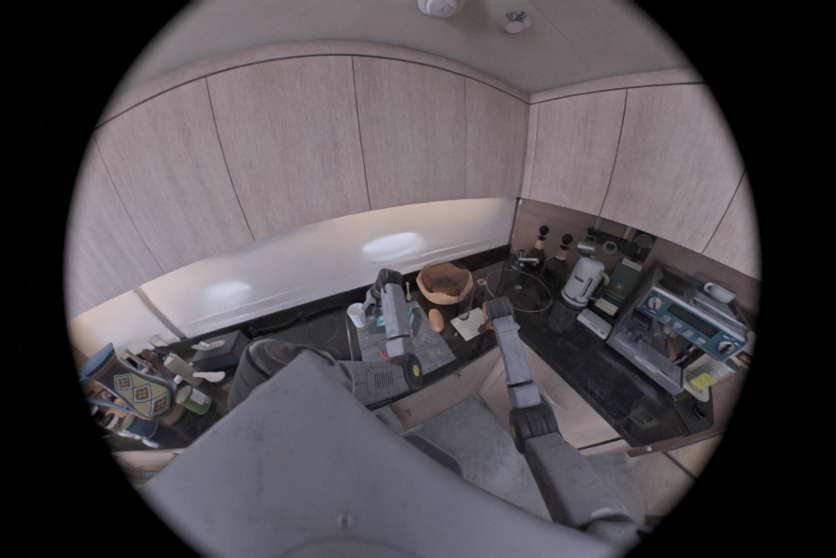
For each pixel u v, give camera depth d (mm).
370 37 234
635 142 245
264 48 167
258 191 341
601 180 394
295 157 346
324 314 804
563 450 141
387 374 316
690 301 193
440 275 993
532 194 695
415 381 378
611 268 599
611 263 594
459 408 1056
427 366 548
